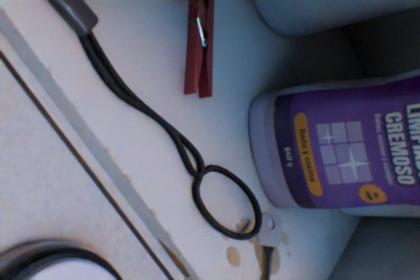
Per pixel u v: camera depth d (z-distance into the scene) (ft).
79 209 1.077
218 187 1.237
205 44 1.199
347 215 1.548
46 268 0.913
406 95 1.027
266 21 1.357
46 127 1.044
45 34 0.990
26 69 1.026
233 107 1.285
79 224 1.075
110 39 1.078
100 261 0.991
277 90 1.317
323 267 1.462
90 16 1.018
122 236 1.137
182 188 1.170
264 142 1.275
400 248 1.427
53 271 0.915
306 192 1.234
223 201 1.245
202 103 1.223
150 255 1.183
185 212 1.171
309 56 1.483
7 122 0.996
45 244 0.962
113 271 1.007
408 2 1.154
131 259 1.147
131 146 1.094
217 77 1.258
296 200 1.270
